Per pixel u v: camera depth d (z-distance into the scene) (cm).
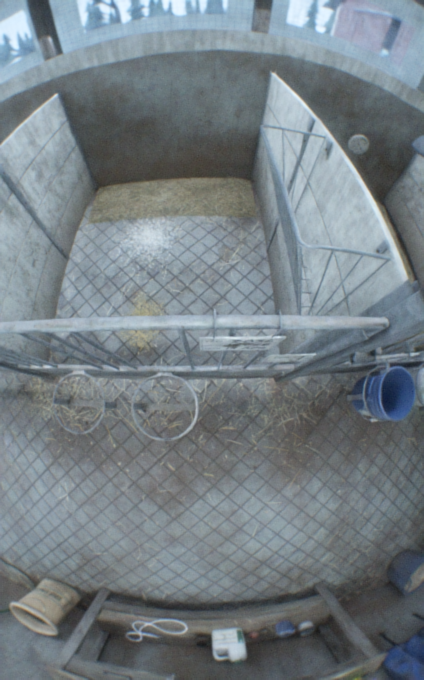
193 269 157.8
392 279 43.7
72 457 122.7
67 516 110.6
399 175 145.7
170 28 60.7
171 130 134.6
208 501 118.5
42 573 92.0
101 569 100.0
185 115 122.3
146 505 116.7
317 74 79.2
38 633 41.6
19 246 97.2
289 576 101.1
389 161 134.9
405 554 92.0
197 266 158.5
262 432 130.3
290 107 76.9
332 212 66.6
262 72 85.8
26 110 85.1
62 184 125.6
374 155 134.4
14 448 120.9
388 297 45.3
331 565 101.9
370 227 48.9
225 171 176.9
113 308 149.4
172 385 136.8
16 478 114.7
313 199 78.3
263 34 56.9
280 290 130.9
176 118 124.4
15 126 94.0
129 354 141.4
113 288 153.4
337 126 117.9
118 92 96.0
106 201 170.7
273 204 130.2
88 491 117.1
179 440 128.4
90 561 101.3
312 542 108.9
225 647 55.2
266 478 122.6
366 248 52.2
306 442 128.4
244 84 96.5
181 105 113.6
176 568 103.9
